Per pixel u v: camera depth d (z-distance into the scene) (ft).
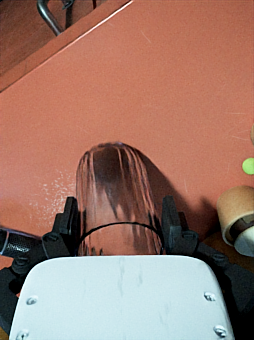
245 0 0.756
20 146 0.953
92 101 0.883
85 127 0.935
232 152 1.058
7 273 0.615
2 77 0.925
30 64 0.852
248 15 0.779
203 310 0.479
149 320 0.456
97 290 0.506
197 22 0.777
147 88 0.876
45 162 1.001
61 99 0.869
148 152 1.020
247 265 1.154
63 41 0.820
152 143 0.999
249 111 0.960
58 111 0.892
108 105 0.897
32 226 1.186
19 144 0.948
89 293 0.501
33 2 1.907
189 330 0.447
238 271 0.620
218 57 0.840
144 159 1.037
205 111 0.944
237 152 1.060
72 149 0.980
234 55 0.842
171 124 0.960
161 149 1.018
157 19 0.763
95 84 0.852
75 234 0.760
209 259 0.638
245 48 0.832
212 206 1.222
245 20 0.786
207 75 0.870
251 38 0.817
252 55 0.847
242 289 0.582
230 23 0.787
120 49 0.799
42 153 0.978
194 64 0.846
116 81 0.853
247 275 0.611
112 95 0.878
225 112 0.953
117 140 0.977
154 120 0.945
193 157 1.054
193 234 0.685
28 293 0.512
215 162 1.078
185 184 1.130
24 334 0.452
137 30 0.774
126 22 0.760
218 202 1.168
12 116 0.887
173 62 0.836
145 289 0.508
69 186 1.077
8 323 0.522
